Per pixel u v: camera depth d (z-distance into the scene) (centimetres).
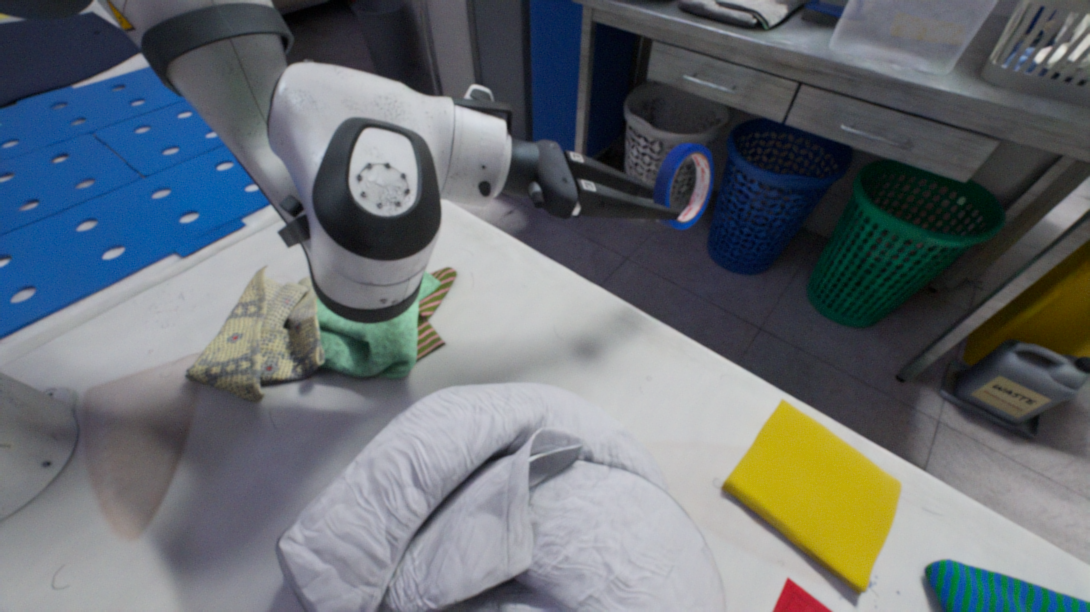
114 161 82.3
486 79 213.1
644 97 185.2
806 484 46.9
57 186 77.3
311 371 53.5
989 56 102.7
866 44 107.8
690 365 57.1
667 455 49.7
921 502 46.9
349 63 309.1
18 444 44.7
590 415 41.5
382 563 34.1
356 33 342.5
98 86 100.3
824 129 122.1
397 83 36.5
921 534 45.0
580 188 43.4
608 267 187.9
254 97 37.9
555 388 43.2
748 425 52.0
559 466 37.1
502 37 192.0
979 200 142.3
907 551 44.0
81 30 119.8
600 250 194.4
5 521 44.6
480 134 37.8
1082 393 153.0
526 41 188.3
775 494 46.1
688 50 132.3
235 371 52.8
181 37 32.0
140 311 61.4
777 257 181.7
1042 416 147.3
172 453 49.0
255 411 52.3
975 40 117.9
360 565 33.8
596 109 197.7
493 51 199.8
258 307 61.0
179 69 34.2
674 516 37.2
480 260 68.6
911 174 153.5
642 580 33.1
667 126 196.6
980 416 146.9
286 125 32.4
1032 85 98.0
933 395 151.6
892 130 112.9
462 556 32.3
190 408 52.5
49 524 44.5
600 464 39.3
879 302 155.2
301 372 54.7
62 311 61.2
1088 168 145.2
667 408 53.3
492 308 62.7
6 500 44.3
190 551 43.1
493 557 32.8
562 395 42.0
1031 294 140.6
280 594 41.0
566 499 35.7
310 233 33.9
